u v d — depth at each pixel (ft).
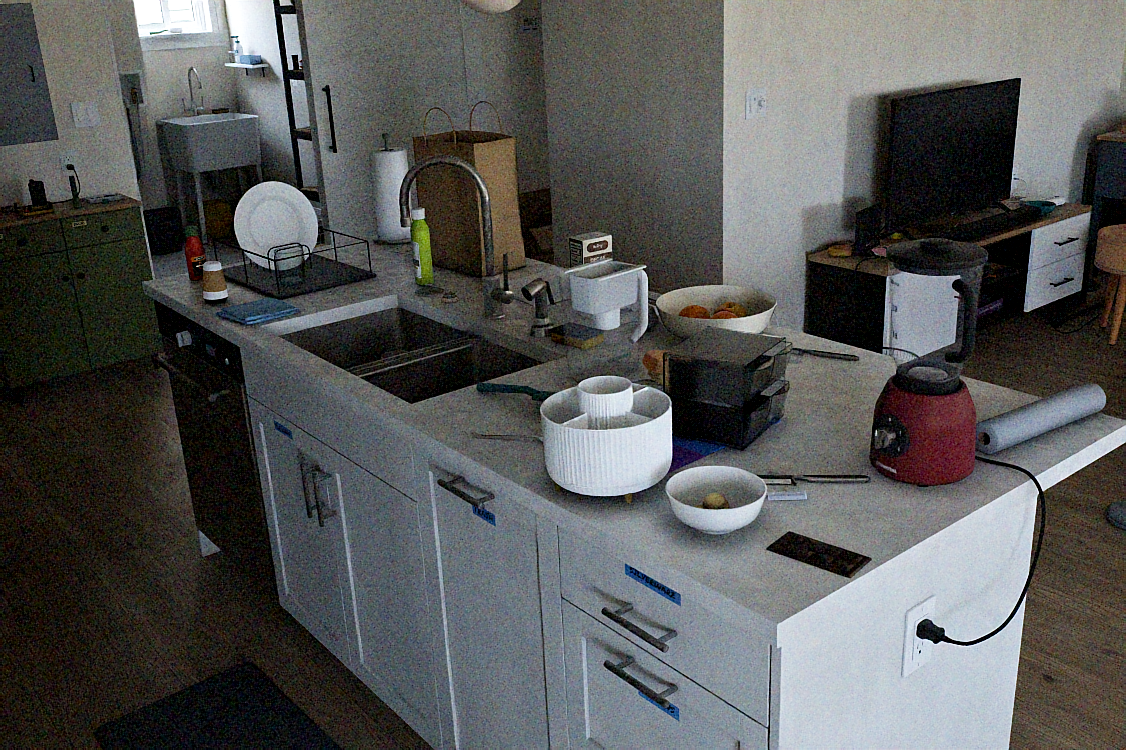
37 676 9.478
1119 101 19.939
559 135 16.291
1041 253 16.407
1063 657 9.072
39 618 10.373
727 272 14.356
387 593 7.839
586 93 15.565
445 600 7.112
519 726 6.730
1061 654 9.112
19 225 15.323
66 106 16.400
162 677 9.381
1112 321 16.173
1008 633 5.973
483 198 8.415
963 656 5.694
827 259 14.726
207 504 10.676
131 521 12.215
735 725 4.980
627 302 7.202
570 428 5.379
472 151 9.521
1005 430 5.856
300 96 24.364
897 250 5.399
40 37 15.957
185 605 10.475
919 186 15.352
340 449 7.794
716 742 5.170
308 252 10.544
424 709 7.834
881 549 5.001
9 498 12.931
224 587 10.761
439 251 10.302
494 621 6.644
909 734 5.522
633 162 15.142
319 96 18.694
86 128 16.651
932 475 5.508
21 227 15.314
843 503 5.447
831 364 7.358
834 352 7.584
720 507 5.228
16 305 15.518
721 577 4.833
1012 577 5.836
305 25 18.235
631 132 15.021
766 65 13.877
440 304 9.174
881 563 4.884
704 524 5.079
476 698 7.112
